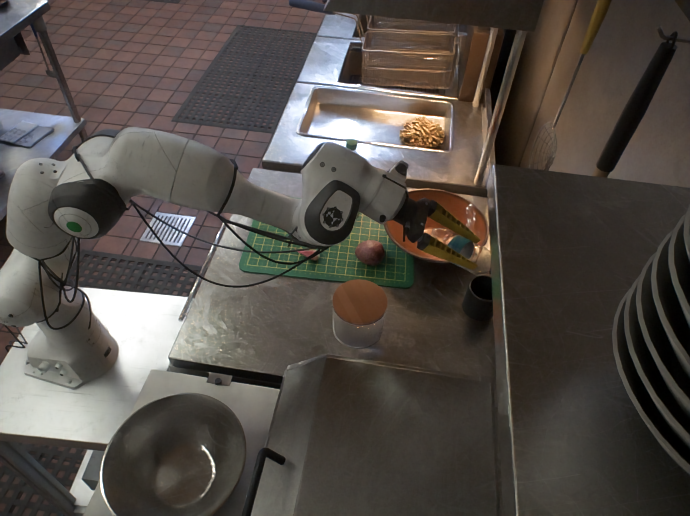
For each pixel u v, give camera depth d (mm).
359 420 856
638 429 370
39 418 1200
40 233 909
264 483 842
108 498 843
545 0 1692
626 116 755
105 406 1225
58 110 3399
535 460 352
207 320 1208
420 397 887
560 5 1503
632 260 483
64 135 2742
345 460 810
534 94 1664
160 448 973
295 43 4161
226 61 3922
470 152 1676
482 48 1749
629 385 317
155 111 3430
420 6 1208
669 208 535
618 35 1042
